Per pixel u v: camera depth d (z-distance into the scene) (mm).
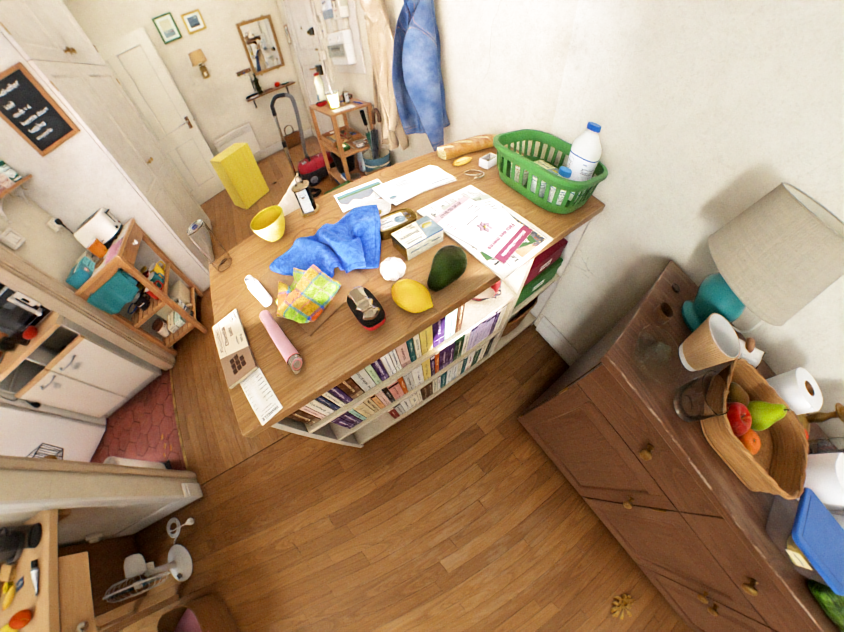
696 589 351
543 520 906
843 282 180
